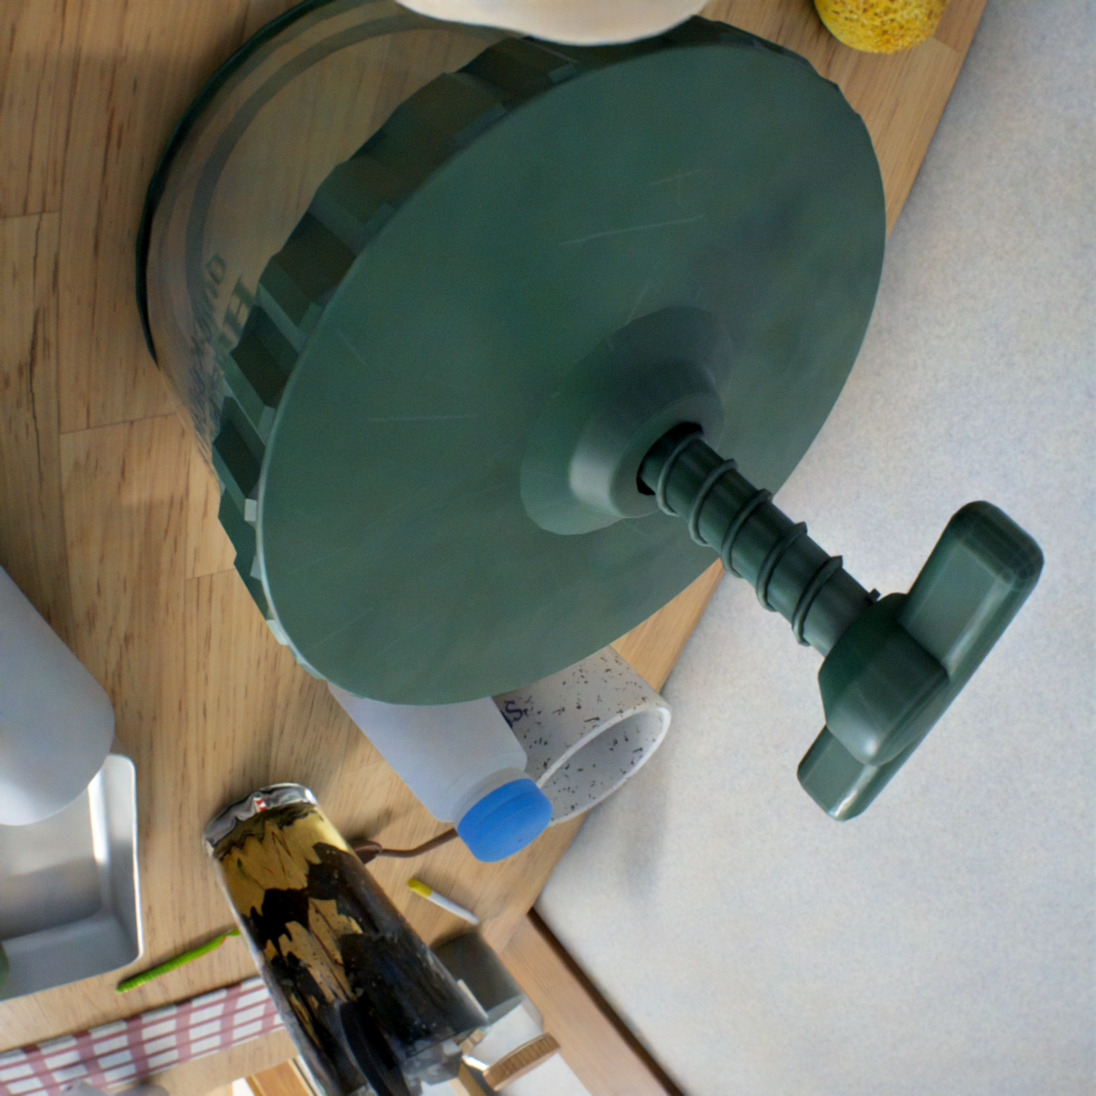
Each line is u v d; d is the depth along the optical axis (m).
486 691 0.244
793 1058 0.619
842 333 0.233
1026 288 0.389
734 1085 0.682
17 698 0.218
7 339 0.207
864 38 0.287
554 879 0.838
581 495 0.197
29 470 0.237
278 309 0.140
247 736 0.389
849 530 0.510
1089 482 0.384
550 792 0.478
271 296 0.141
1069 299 0.372
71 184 0.192
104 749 0.250
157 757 0.360
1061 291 0.374
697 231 0.171
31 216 0.190
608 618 0.258
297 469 0.151
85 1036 0.492
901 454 0.472
